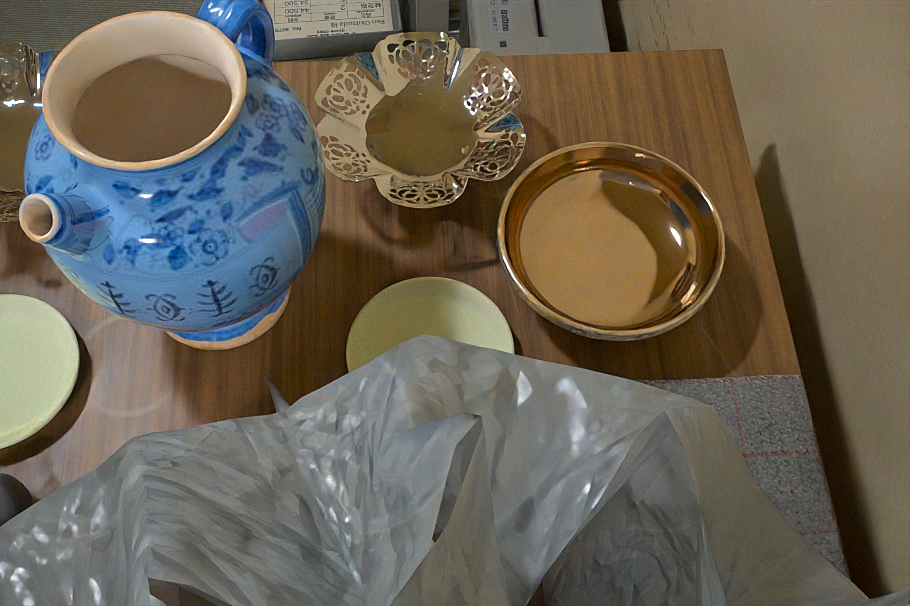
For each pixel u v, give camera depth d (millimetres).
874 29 673
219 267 517
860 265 708
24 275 685
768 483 617
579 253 683
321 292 684
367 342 658
